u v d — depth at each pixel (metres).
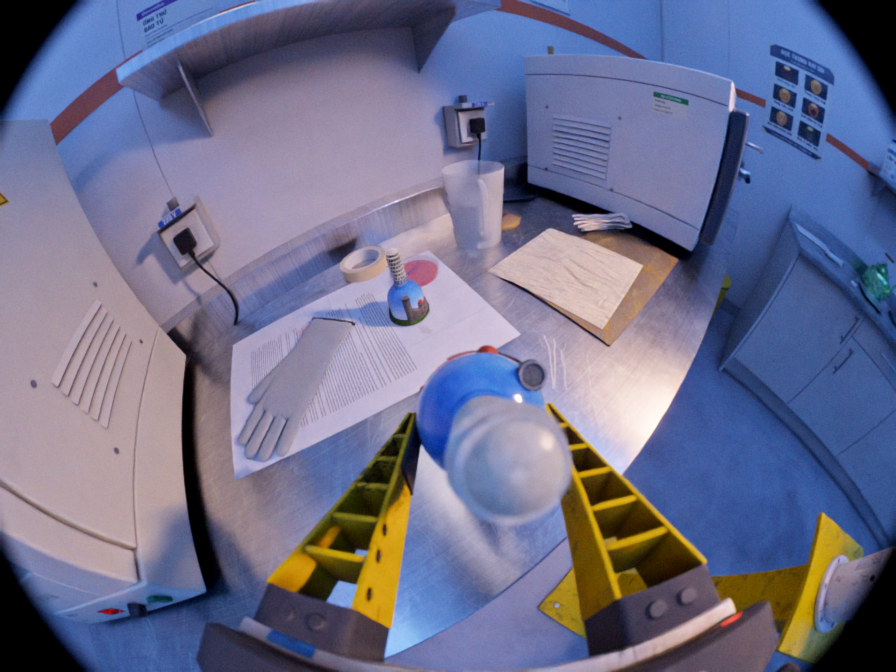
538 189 0.748
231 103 0.293
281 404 0.328
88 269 0.168
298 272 0.530
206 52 0.154
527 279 0.451
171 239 0.324
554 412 0.109
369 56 0.380
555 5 0.435
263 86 0.310
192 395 0.368
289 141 0.412
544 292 0.424
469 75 0.520
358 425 0.313
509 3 0.398
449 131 0.584
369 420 0.317
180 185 0.317
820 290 0.455
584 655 0.466
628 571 0.661
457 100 0.553
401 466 0.089
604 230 0.547
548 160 0.633
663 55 0.797
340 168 0.513
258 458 0.279
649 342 0.336
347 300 0.478
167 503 0.183
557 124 0.537
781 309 0.688
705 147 0.296
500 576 0.187
